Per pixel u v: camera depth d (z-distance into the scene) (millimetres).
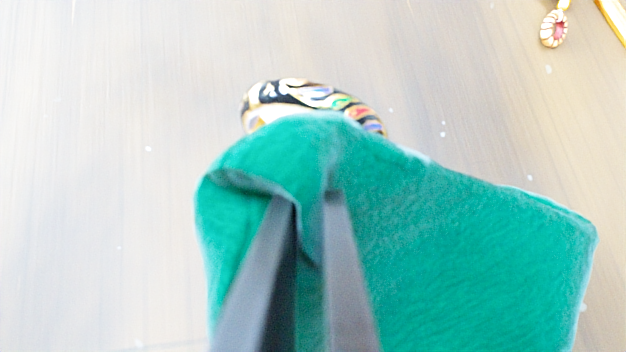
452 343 150
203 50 228
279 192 102
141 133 210
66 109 214
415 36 233
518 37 234
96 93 218
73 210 196
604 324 182
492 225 150
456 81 224
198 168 204
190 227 194
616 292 187
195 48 228
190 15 236
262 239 72
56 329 178
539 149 210
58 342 176
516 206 152
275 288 60
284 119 104
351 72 225
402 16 238
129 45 228
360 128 118
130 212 196
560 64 228
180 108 215
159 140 209
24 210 195
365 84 222
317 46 230
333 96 126
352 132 114
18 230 192
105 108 215
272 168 96
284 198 100
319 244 99
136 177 202
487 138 212
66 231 192
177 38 230
